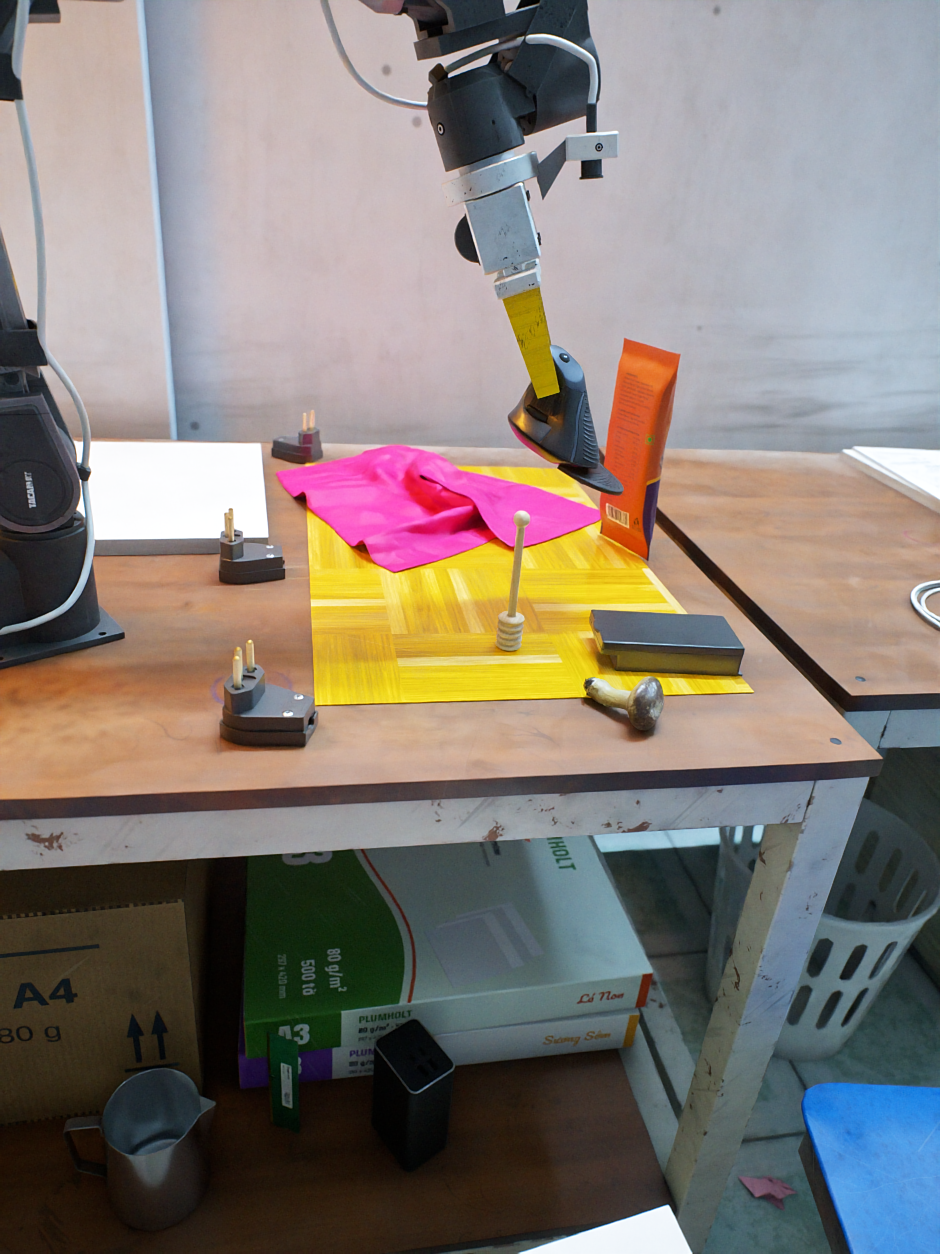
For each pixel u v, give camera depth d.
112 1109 0.787
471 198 0.613
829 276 1.230
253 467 0.989
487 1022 0.928
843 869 1.336
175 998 0.825
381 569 0.807
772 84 1.104
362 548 0.847
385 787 0.535
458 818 0.563
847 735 0.621
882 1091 0.725
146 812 0.514
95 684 0.605
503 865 1.074
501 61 0.624
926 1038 1.296
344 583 0.775
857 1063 1.250
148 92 0.979
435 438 1.240
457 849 1.093
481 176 0.604
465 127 0.596
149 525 0.819
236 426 1.185
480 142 0.599
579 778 0.558
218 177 1.047
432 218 1.108
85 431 0.602
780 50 1.088
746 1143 1.133
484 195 0.612
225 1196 0.815
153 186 1.008
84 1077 0.849
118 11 0.926
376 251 1.114
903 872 1.250
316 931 0.961
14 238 1.005
